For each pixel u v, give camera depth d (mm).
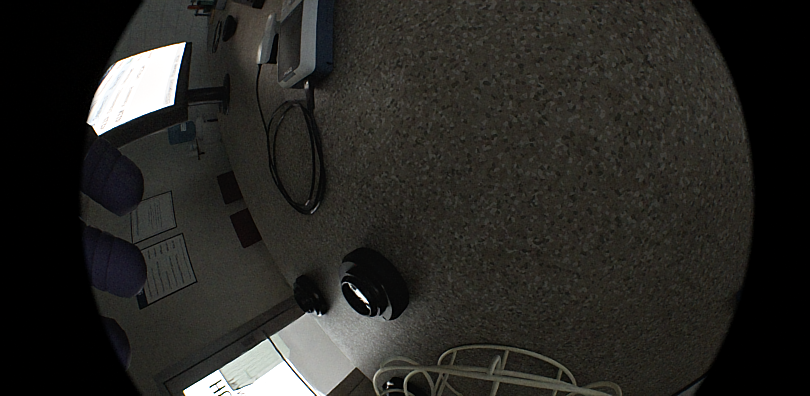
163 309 672
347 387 1192
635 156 62
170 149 1377
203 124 1599
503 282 118
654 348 61
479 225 117
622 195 70
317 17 116
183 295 866
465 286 134
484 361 145
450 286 141
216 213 1475
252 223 1599
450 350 158
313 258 251
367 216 166
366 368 297
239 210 1669
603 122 68
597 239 82
